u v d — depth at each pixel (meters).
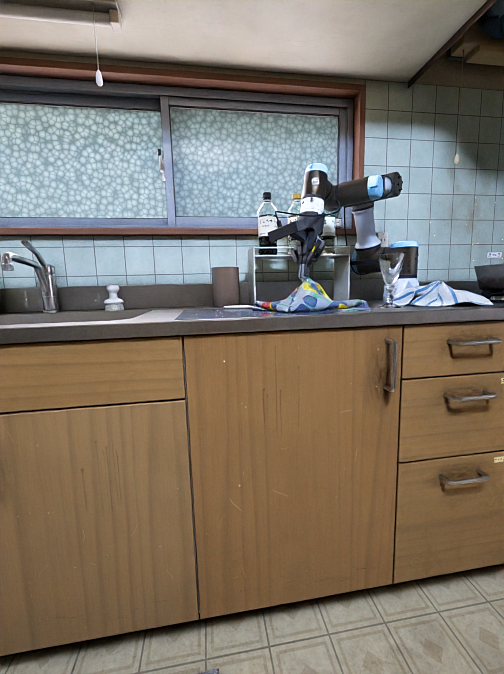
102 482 0.660
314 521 0.753
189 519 0.702
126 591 0.701
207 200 1.202
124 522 0.679
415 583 0.906
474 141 1.261
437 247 1.298
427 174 1.249
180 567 0.714
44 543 0.658
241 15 0.875
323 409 0.717
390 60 1.067
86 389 0.629
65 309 1.089
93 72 1.028
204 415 0.675
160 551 0.701
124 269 1.119
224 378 0.671
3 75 1.027
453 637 0.765
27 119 1.103
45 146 1.123
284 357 0.686
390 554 0.802
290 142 1.221
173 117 1.145
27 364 0.606
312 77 1.136
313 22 0.905
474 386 0.773
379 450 0.755
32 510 0.645
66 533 0.662
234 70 1.093
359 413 0.733
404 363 0.734
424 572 0.827
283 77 1.121
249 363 0.675
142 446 0.663
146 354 0.638
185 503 0.695
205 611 0.740
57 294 1.044
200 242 1.147
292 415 0.707
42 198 1.143
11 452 0.623
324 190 0.847
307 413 0.712
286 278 1.216
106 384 0.634
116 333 0.614
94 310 1.085
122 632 0.713
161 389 0.653
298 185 1.248
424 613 0.823
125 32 0.922
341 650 0.744
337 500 0.755
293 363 0.691
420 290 0.871
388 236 1.258
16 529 0.645
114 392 0.639
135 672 0.712
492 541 0.849
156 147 1.180
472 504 0.821
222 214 1.217
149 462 0.670
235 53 1.016
